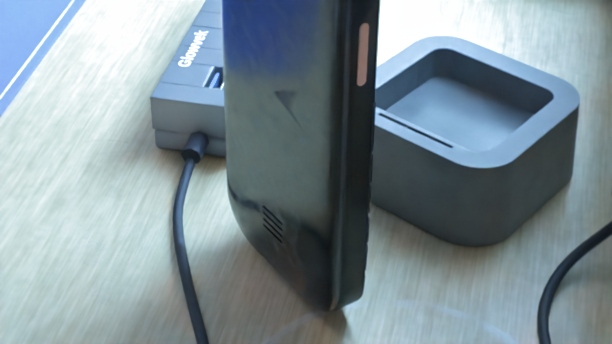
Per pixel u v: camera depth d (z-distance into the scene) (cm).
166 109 39.7
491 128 39.1
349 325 34.4
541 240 37.5
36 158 40.6
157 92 39.8
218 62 41.3
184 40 42.4
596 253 37.1
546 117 37.6
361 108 30.0
